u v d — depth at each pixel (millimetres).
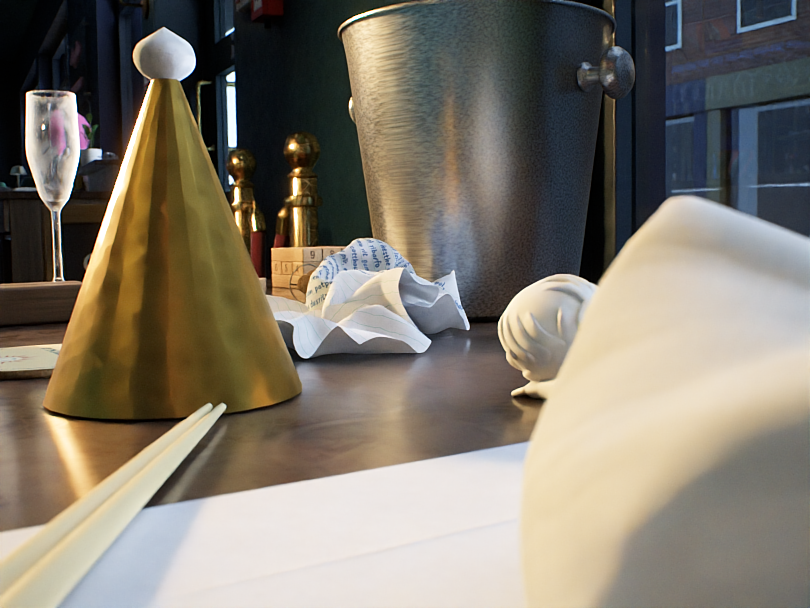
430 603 149
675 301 123
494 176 579
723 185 1094
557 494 102
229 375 311
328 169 1874
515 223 588
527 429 279
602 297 135
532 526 107
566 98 586
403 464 239
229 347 315
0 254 5938
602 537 89
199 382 305
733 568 86
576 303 313
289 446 262
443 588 155
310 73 1937
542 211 593
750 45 1044
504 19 558
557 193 597
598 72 581
